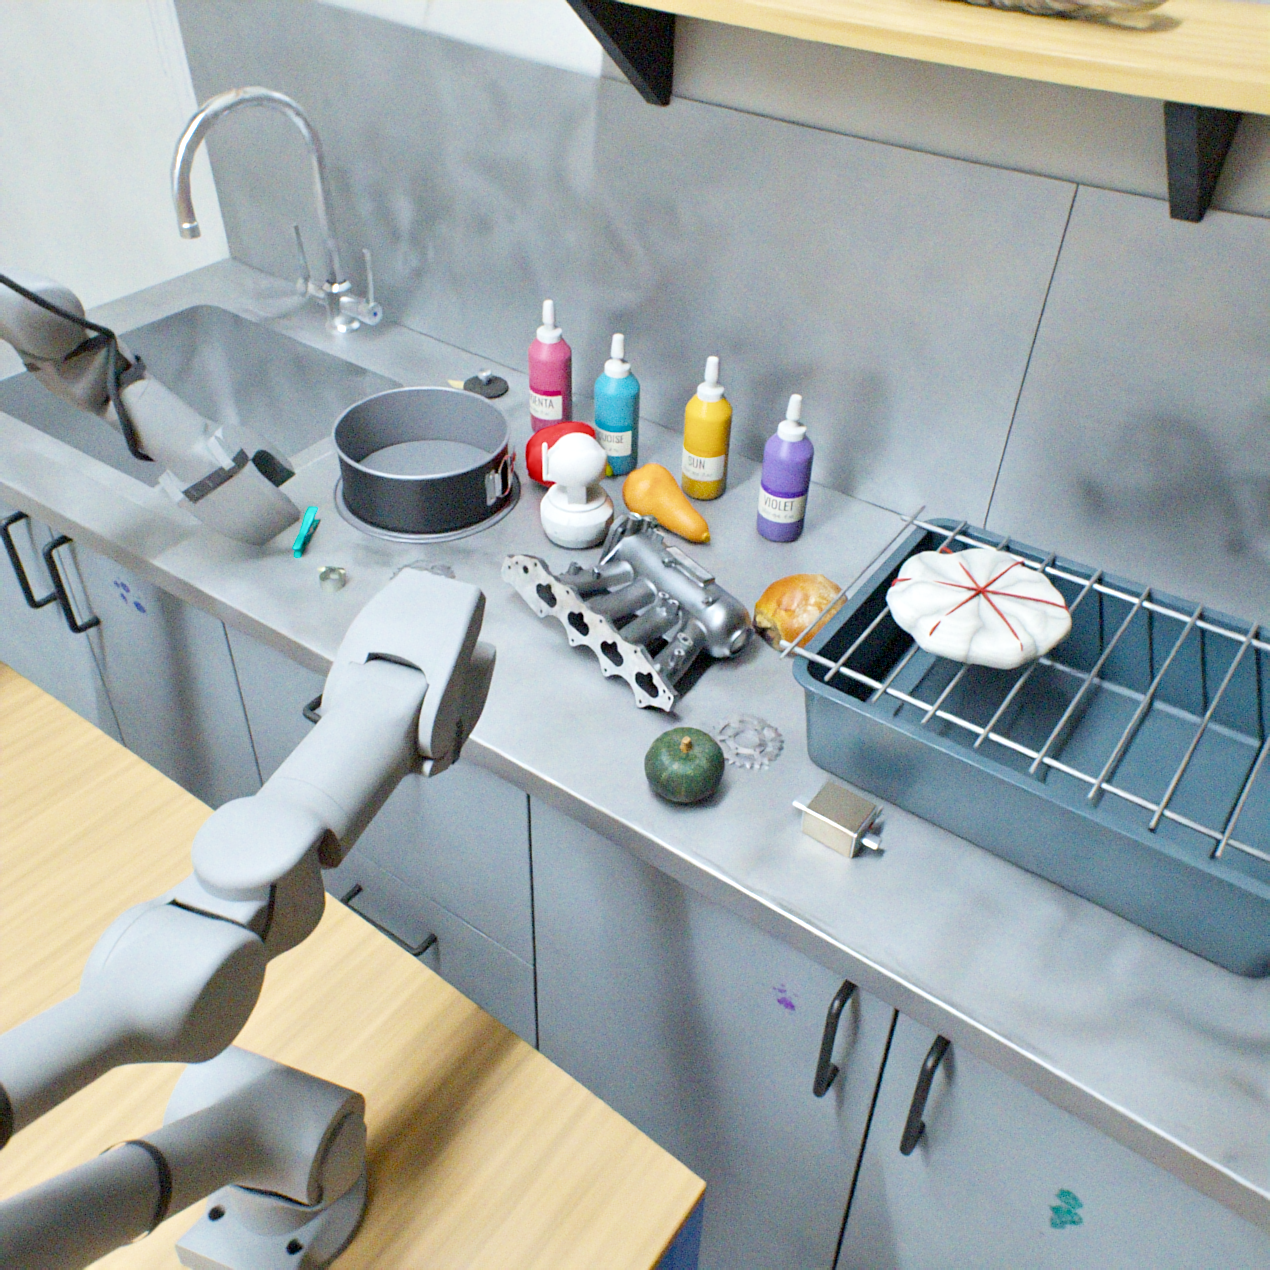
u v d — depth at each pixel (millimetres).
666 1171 877
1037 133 1157
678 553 1251
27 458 1495
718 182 1369
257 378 1864
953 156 1211
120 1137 894
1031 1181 1027
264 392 1871
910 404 1366
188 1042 615
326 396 1785
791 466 1331
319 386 1784
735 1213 1372
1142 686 1195
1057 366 1248
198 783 1677
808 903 1000
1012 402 1295
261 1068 783
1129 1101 880
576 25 1387
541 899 1283
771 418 1488
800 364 1424
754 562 1368
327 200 1678
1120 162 1129
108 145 2015
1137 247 1150
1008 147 1177
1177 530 1263
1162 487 1249
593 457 1318
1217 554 1253
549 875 1247
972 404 1322
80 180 2112
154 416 1215
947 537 1245
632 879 1158
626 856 1144
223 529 1303
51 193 2183
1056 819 972
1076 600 1128
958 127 1195
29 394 1675
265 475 1345
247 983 648
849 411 1417
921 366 1335
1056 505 1326
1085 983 952
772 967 1094
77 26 1908
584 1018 1359
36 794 1142
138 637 1543
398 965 1002
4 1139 525
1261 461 1183
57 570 1504
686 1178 874
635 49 1271
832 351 1390
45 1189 599
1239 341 1141
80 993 591
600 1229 846
